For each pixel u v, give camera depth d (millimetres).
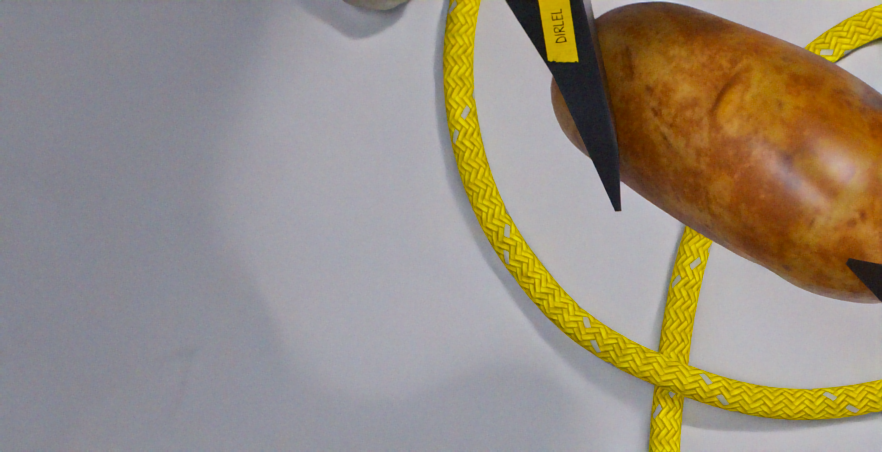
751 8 751
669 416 725
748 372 738
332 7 750
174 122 746
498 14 750
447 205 743
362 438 735
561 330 730
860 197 471
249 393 736
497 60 749
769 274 741
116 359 737
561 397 737
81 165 744
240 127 746
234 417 735
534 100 747
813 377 738
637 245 742
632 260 742
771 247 478
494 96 747
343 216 743
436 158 745
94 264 740
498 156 745
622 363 720
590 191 744
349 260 741
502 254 733
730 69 477
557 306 727
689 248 731
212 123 746
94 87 747
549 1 447
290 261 741
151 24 749
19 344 737
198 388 736
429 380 737
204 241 741
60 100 746
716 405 721
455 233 742
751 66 477
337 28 750
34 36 749
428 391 737
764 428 736
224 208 743
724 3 751
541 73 748
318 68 748
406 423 735
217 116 746
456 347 738
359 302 740
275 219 742
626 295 740
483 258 741
